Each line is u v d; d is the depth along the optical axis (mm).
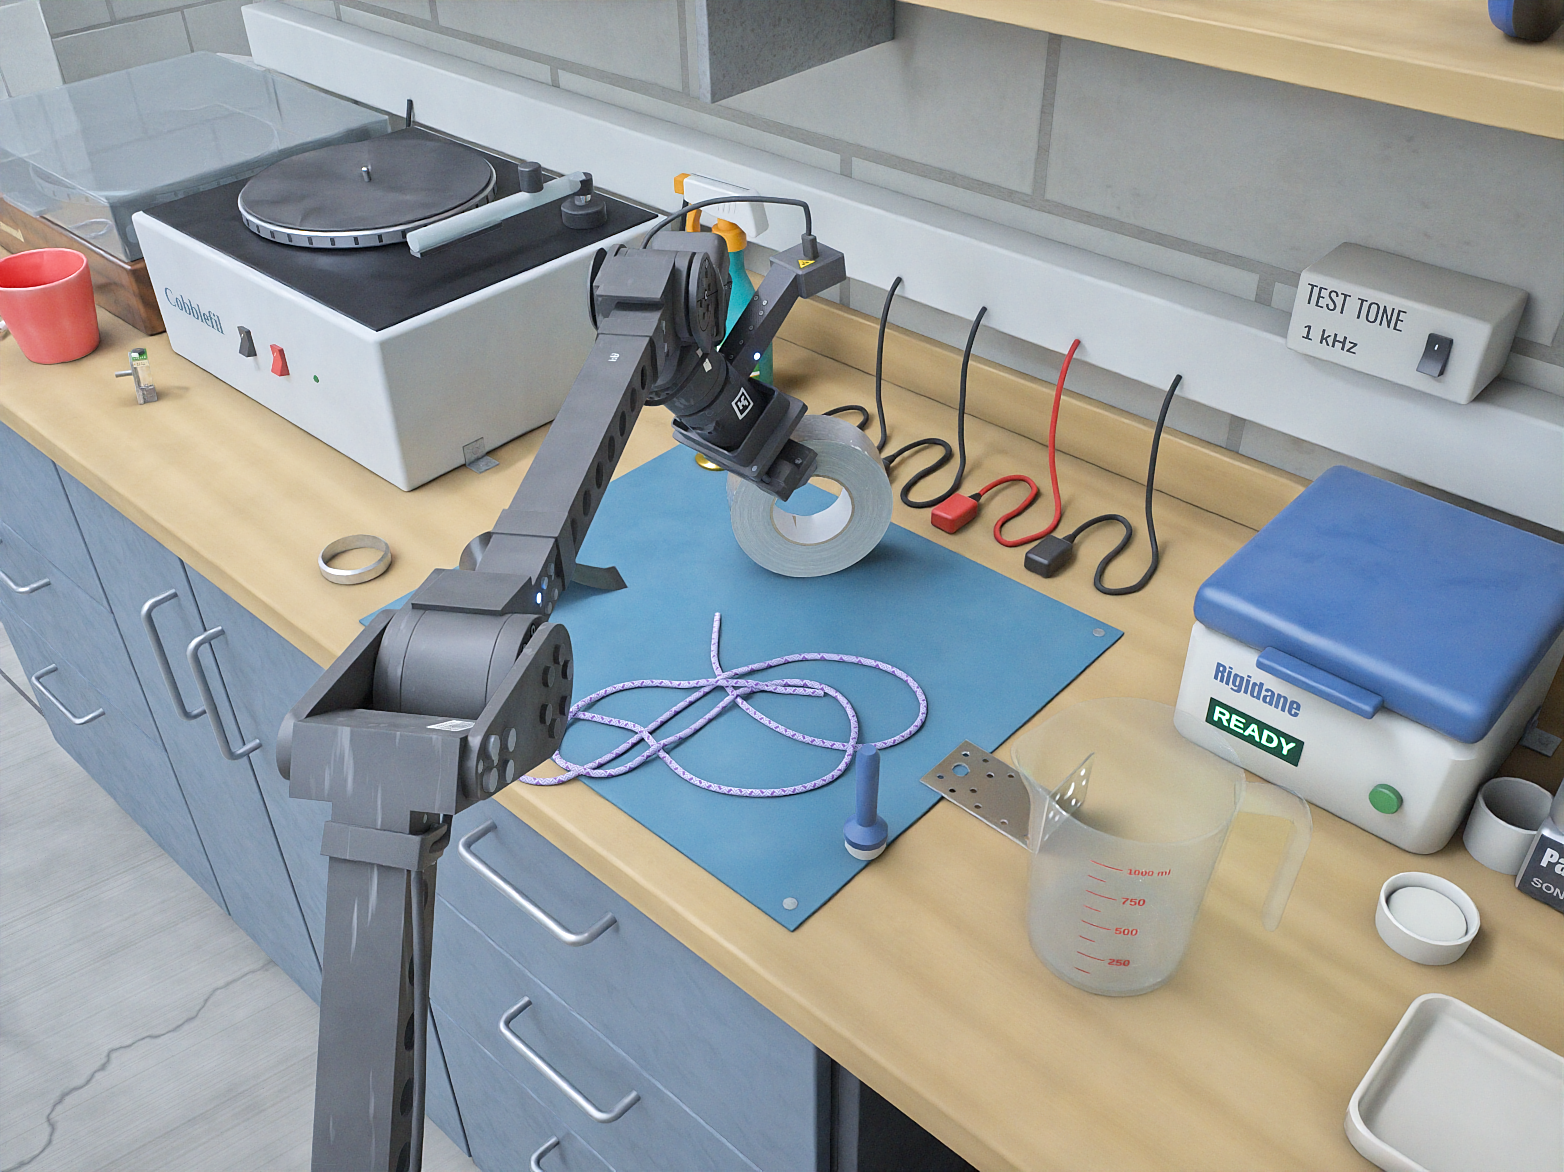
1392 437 1061
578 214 1366
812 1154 962
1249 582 940
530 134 1618
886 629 1116
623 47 1522
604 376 821
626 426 818
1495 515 1089
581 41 1564
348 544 1218
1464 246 1011
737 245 1325
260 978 1948
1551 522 1007
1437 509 1006
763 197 1014
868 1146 971
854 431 1128
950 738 1014
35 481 1555
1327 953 859
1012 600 1144
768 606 1143
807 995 839
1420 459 1054
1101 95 1154
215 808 1684
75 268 1527
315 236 1331
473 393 1302
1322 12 795
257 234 1377
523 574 672
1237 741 976
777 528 1141
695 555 1202
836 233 1359
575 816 961
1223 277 1155
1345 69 746
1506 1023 816
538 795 978
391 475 1294
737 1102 1009
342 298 1256
